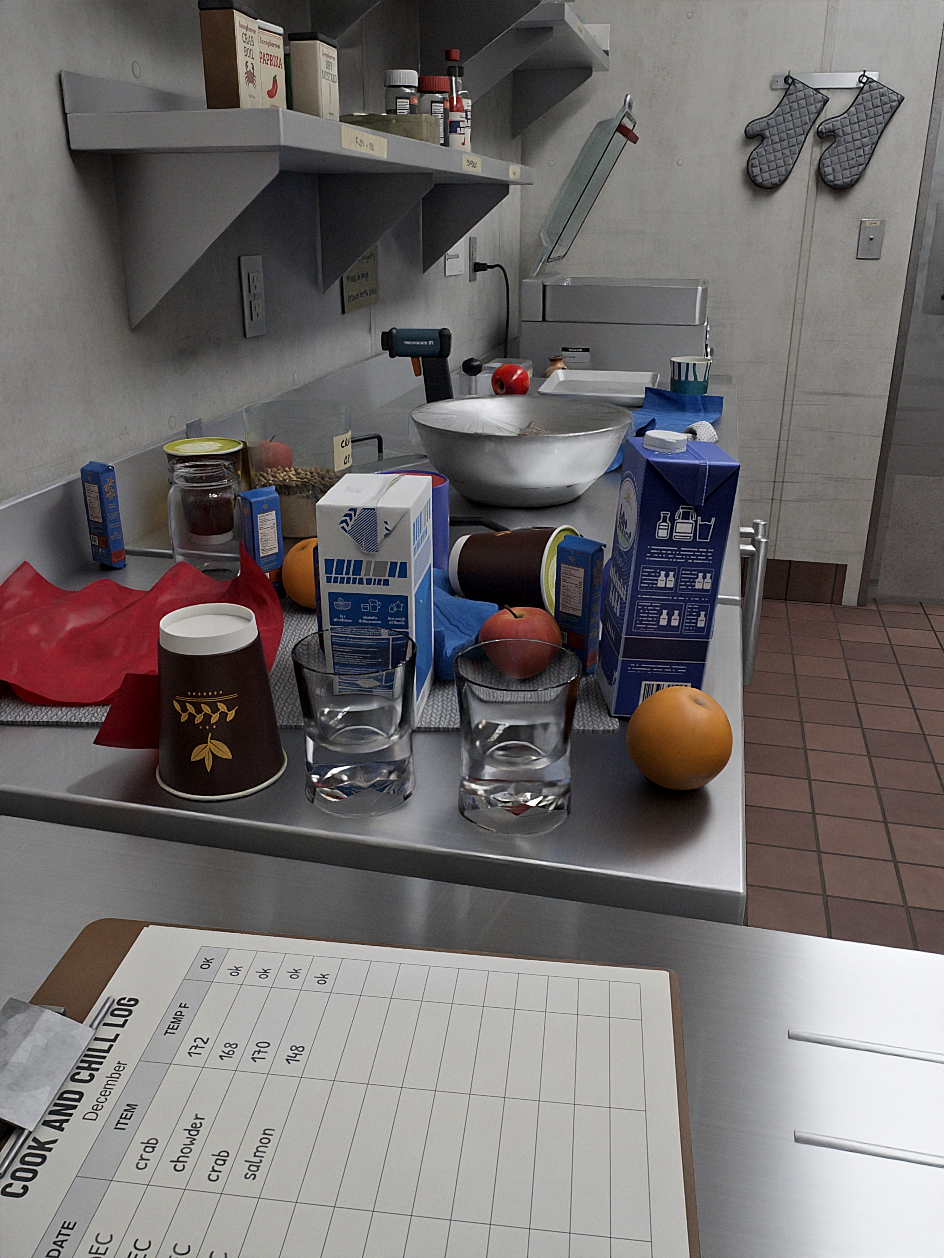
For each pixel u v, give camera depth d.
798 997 0.506
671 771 0.661
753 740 2.631
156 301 1.169
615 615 0.778
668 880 0.597
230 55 1.029
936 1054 0.469
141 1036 0.474
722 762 0.668
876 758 2.544
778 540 3.518
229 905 0.573
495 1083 0.449
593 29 2.840
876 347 3.221
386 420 1.919
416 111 1.660
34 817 0.694
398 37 2.013
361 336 1.965
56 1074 0.446
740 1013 0.496
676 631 0.755
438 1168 0.409
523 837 0.637
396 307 2.158
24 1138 0.417
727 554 1.168
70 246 1.070
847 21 2.919
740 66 3.024
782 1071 0.462
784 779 2.449
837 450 3.363
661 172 3.181
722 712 0.677
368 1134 0.424
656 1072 0.455
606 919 0.563
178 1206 0.392
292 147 1.022
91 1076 0.452
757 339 3.295
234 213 1.110
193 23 1.265
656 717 0.665
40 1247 0.375
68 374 1.088
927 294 3.169
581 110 3.169
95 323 1.127
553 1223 0.386
